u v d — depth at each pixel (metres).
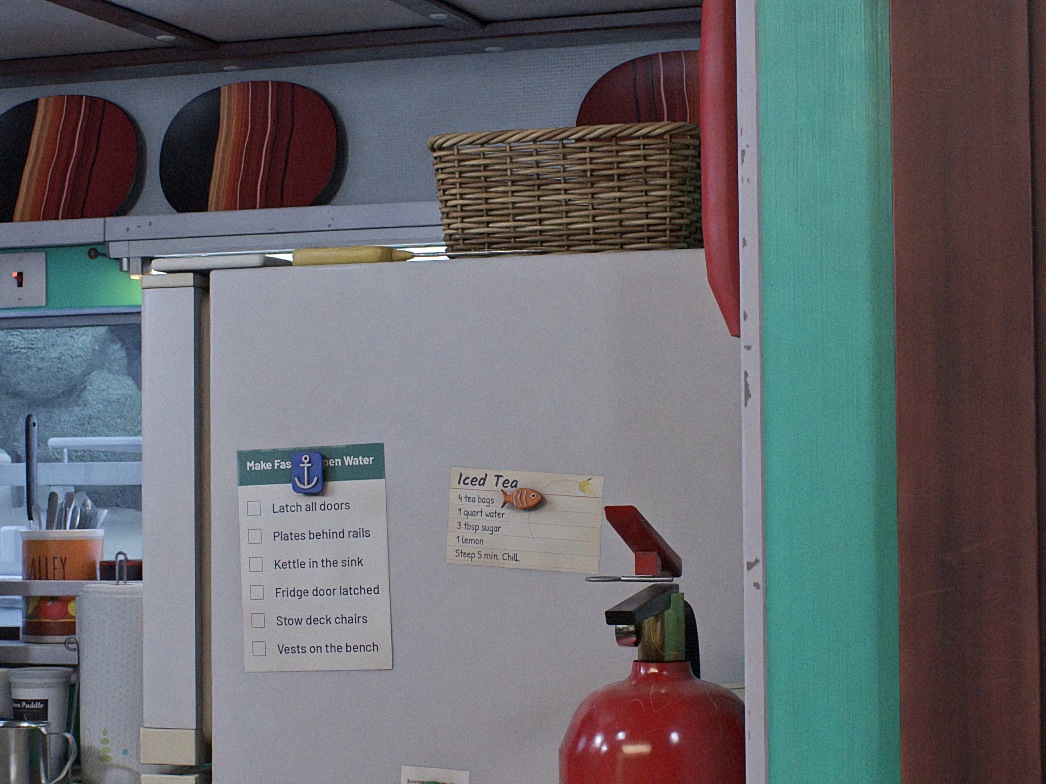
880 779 1.550
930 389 1.500
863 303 1.565
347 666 1.977
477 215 2.032
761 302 1.586
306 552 1.993
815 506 1.570
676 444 1.893
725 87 1.653
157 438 2.042
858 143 1.569
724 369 1.883
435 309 1.963
